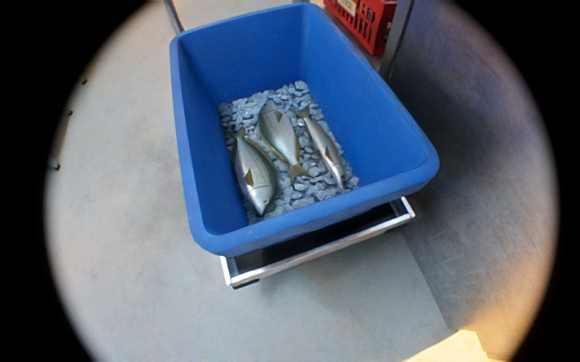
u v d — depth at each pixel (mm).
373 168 479
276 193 552
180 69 425
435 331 587
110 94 1006
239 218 467
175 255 690
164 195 771
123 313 623
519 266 319
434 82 375
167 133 879
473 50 277
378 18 577
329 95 570
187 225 727
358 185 554
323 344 588
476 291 437
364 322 605
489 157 323
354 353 576
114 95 999
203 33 488
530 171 262
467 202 399
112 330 602
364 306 621
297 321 612
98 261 685
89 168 833
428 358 561
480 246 397
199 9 1297
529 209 279
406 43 399
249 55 573
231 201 457
